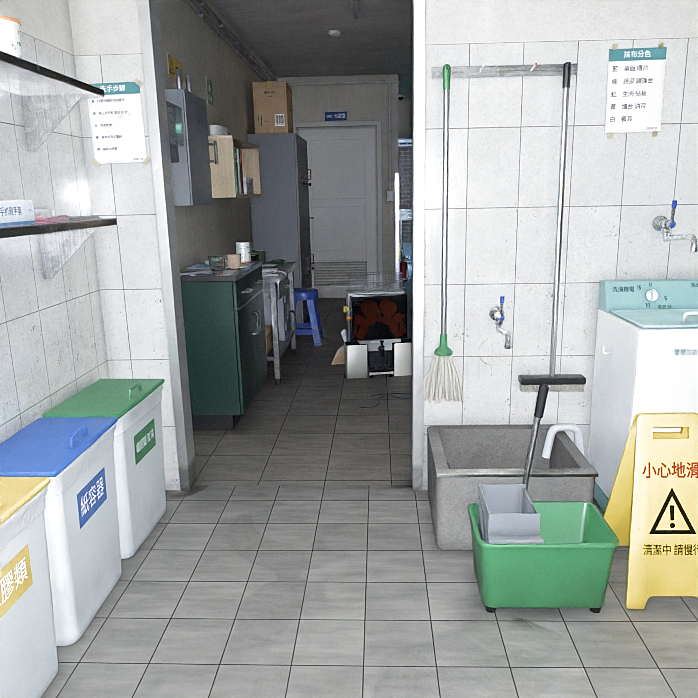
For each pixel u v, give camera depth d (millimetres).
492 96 2456
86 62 2482
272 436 3521
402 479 2958
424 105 2465
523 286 2621
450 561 2291
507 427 2730
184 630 1951
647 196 2520
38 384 2197
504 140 2492
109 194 2596
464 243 2589
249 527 2555
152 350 2743
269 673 1768
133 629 1960
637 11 2368
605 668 1760
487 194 2541
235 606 2062
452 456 2751
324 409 3948
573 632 1907
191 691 1708
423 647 1858
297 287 6045
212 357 3531
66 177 2408
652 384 2234
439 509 2331
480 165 2517
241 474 3046
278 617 2004
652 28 2379
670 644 1847
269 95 5703
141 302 2696
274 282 4288
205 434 3570
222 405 3594
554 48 2408
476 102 2463
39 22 2221
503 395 2732
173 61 3680
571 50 2408
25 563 1602
